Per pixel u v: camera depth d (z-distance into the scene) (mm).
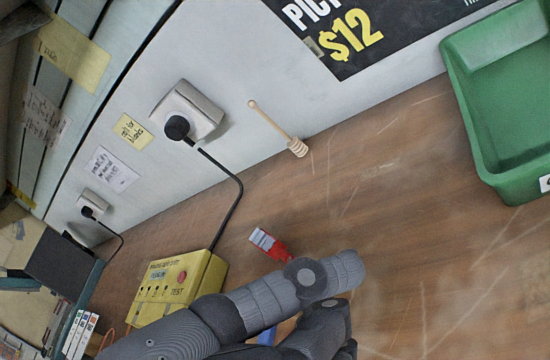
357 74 392
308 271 117
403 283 240
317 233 358
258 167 569
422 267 235
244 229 478
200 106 477
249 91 463
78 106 584
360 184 353
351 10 325
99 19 422
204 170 643
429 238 246
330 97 432
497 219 203
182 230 654
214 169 631
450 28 300
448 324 188
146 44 456
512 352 137
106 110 580
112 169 744
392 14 312
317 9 336
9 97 623
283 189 466
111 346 85
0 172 943
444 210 250
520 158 207
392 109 386
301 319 171
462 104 232
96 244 1301
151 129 589
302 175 452
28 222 1302
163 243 692
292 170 479
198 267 412
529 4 219
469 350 163
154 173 704
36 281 855
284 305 108
